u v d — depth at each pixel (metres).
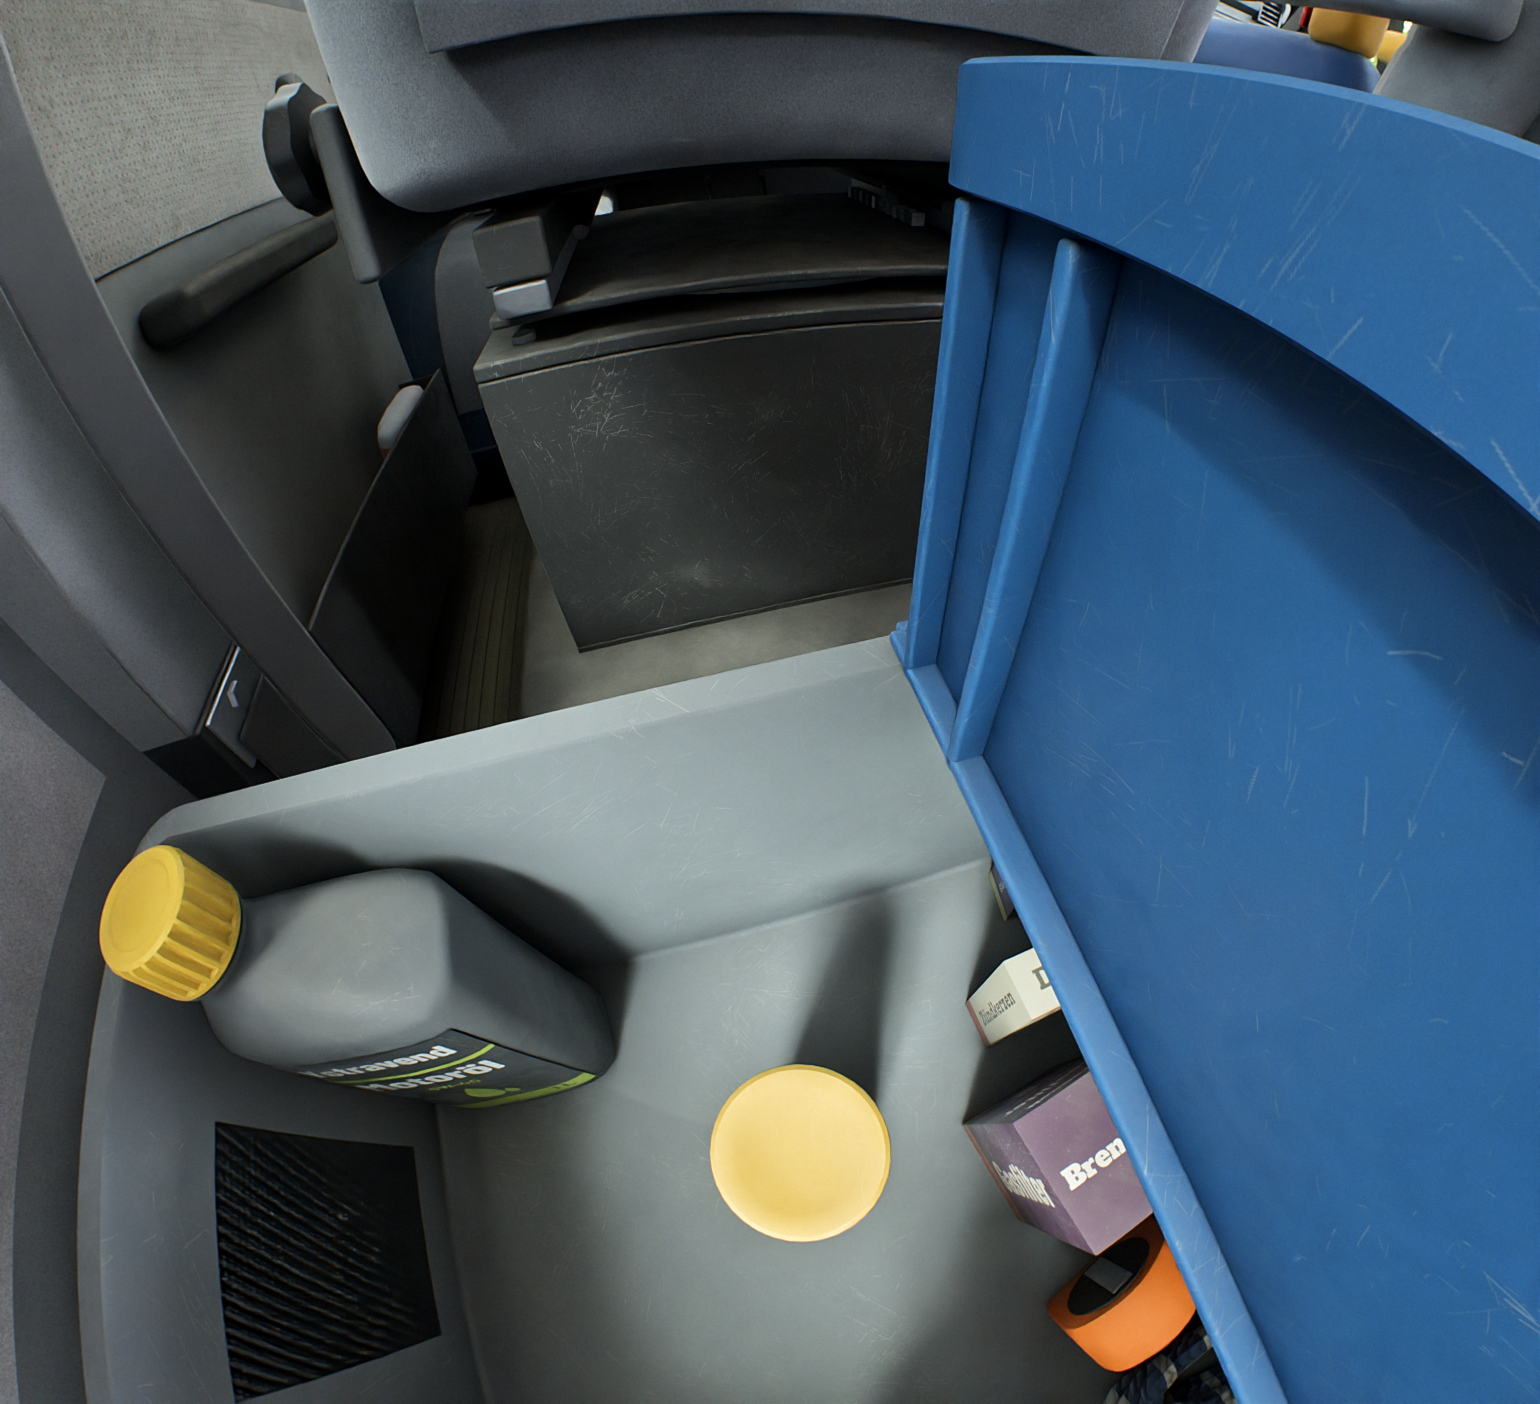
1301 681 0.065
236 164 0.258
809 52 0.204
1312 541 0.060
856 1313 0.210
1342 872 0.063
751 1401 0.177
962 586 0.159
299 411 0.405
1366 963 0.060
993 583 0.121
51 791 0.128
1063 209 0.067
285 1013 0.124
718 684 0.190
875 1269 0.225
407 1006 0.142
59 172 0.106
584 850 0.220
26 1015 0.088
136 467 0.133
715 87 0.209
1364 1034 0.060
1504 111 0.237
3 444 0.088
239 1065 0.135
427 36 0.129
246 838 0.148
